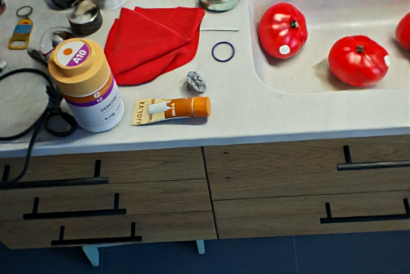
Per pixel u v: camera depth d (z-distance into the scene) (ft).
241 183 3.191
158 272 5.126
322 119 2.617
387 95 2.662
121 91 2.806
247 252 5.161
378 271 4.966
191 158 2.886
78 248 5.319
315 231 3.991
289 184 3.221
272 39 3.119
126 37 2.917
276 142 2.751
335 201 3.479
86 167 2.949
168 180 3.138
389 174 3.131
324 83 3.179
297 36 3.155
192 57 2.871
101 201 3.380
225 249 5.194
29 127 2.679
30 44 3.027
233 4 3.031
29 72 2.918
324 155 2.894
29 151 2.647
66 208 3.468
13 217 3.584
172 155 2.849
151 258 5.205
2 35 3.082
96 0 3.134
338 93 2.692
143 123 2.666
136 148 2.689
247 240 5.225
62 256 5.288
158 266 5.157
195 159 2.897
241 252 5.166
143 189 3.232
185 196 3.343
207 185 3.207
